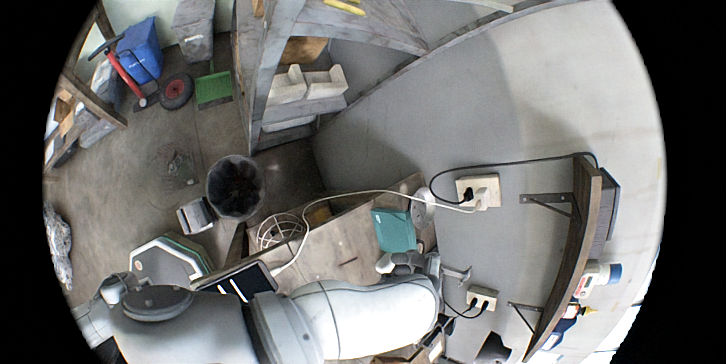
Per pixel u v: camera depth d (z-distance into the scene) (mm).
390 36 265
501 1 162
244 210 731
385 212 364
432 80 406
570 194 192
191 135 741
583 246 103
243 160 683
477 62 292
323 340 77
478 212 420
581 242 110
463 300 526
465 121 379
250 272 249
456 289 547
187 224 542
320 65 644
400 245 350
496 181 327
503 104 285
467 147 398
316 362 62
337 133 865
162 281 411
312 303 87
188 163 708
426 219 492
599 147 110
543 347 125
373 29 242
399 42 286
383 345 88
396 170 635
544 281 253
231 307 62
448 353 668
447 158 458
